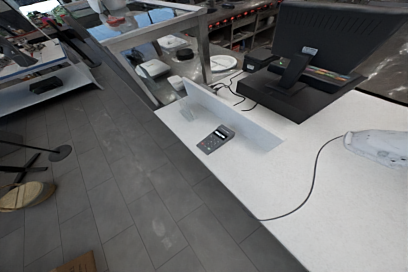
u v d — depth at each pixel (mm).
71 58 3617
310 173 496
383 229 386
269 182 495
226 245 1000
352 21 343
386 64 1236
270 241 983
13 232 1236
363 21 330
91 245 1104
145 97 892
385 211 408
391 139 448
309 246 384
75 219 1235
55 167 1602
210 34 2042
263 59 762
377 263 350
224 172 537
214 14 1765
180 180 1327
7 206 1226
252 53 816
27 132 2042
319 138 572
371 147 478
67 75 2553
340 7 339
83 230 1175
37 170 1568
